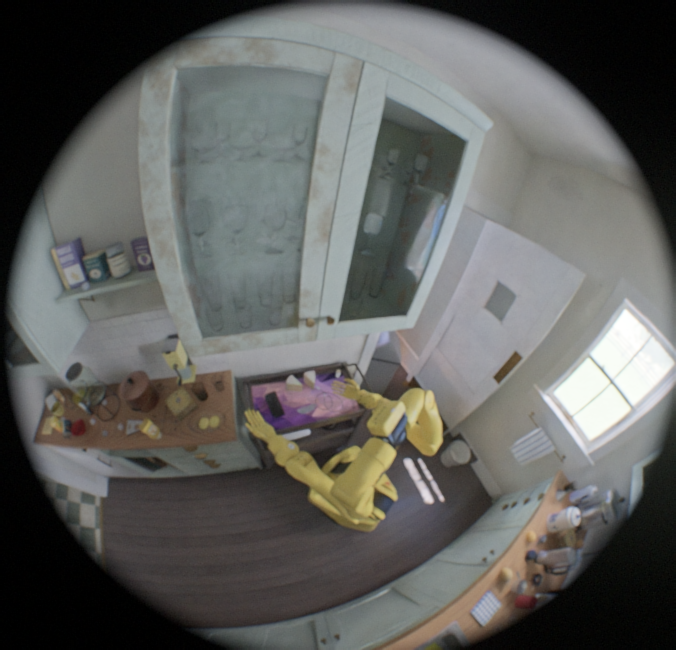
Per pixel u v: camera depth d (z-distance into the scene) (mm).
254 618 459
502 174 873
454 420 1781
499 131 646
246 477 1372
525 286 1066
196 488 1158
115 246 413
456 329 1724
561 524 447
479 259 1384
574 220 705
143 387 745
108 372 761
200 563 691
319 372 1435
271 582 741
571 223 732
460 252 1702
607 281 597
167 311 765
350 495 470
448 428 1853
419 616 340
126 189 376
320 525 1188
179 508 972
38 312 230
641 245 324
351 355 1546
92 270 402
